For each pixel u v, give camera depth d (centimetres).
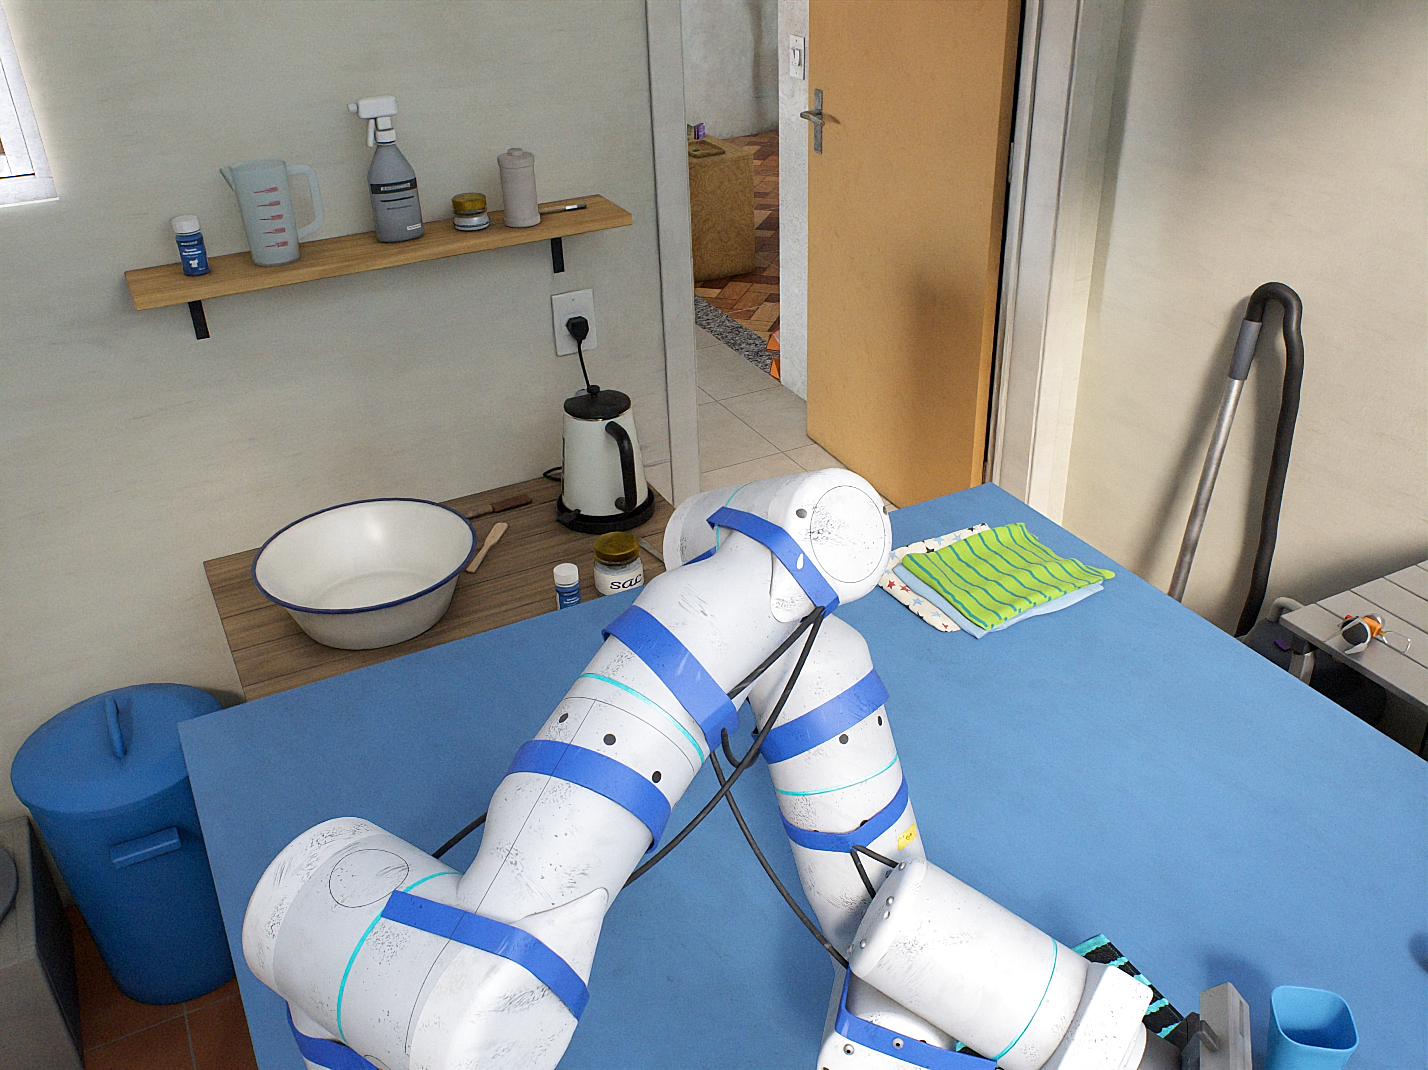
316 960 77.5
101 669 227.5
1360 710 234.1
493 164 220.3
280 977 79.7
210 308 209.4
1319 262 239.6
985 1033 90.0
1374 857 138.6
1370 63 220.7
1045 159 279.9
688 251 243.4
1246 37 241.6
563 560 221.6
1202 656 170.9
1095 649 173.0
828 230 365.5
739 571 89.5
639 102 227.5
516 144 220.7
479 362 235.0
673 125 231.0
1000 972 89.7
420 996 73.4
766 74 757.0
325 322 218.9
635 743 82.6
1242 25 241.8
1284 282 247.7
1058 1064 87.1
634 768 82.1
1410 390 229.4
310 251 206.6
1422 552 235.5
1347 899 133.6
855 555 92.6
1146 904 133.8
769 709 100.8
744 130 766.2
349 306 219.6
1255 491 267.3
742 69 748.7
